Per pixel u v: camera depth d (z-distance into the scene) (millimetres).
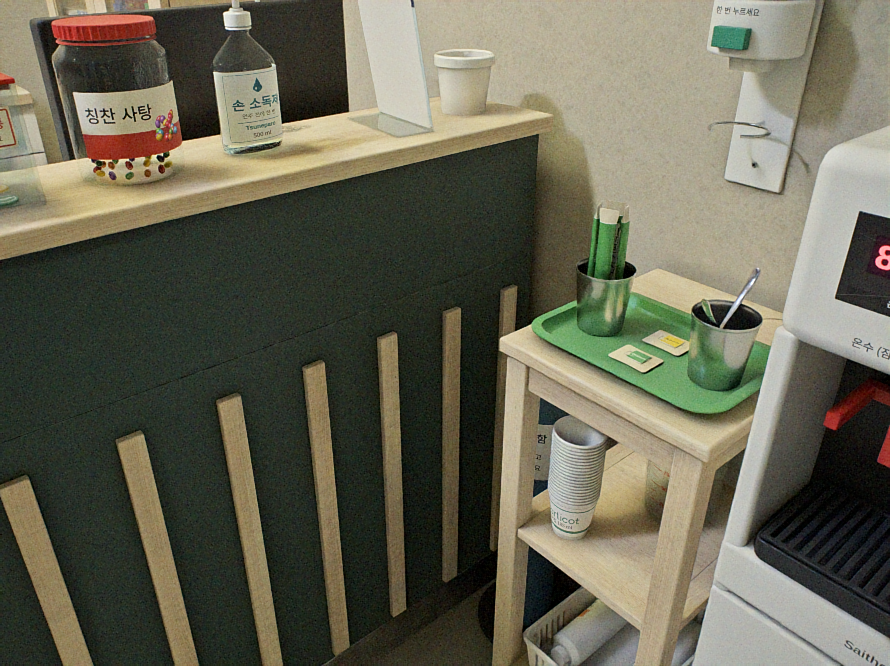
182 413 948
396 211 1055
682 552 815
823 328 566
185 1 1431
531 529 1052
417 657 1442
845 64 859
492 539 1538
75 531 910
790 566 655
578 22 1125
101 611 979
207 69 1093
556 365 872
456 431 1317
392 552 1326
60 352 817
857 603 615
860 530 677
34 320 786
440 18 1354
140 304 857
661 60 1038
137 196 807
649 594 877
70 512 896
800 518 691
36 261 766
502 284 1268
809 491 724
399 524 1309
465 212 1146
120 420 894
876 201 508
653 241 1144
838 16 849
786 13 800
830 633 647
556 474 984
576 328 945
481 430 1386
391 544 1315
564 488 981
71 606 932
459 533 1465
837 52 862
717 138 1010
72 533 908
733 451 814
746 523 683
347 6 1559
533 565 1397
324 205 972
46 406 829
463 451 1373
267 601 1161
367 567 1314
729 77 970
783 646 691
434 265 1145
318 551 1214
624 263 895
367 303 1084
